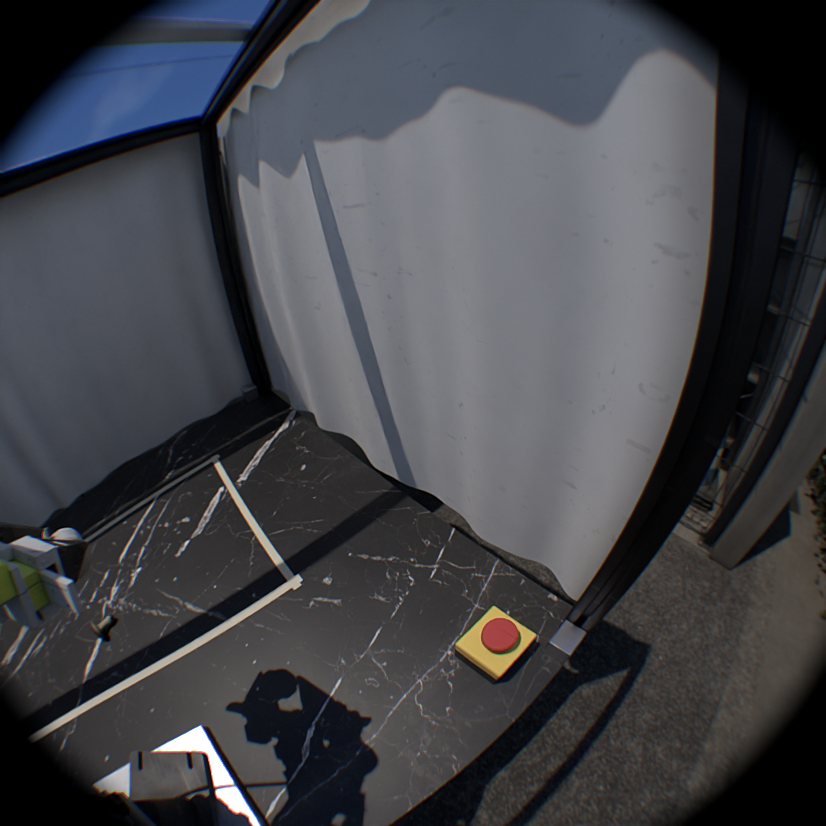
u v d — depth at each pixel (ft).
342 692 1.085
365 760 0.820
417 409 1.661
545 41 0.398
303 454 2.350
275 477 2.184
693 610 2.672
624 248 0.633
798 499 3.179
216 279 2.487
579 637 1.059
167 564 1.608
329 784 0.720
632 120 0.402
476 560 1.577
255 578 1.566
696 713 1.656
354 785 0.722
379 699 1.056
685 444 0.560
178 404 2.699
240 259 2.460
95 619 1.194
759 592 2.396
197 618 1.341
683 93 0.280
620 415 0.849
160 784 0.545
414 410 1.677
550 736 2.068
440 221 1.004
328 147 1.134
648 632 2.699
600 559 1.101
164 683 0.996
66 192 1.171
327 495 2.023
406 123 0.842
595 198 0.626
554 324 0.911
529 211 0.767
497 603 1.374
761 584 2.465
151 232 1.870
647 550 0.730
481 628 1.133
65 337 1.677
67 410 1.860
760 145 0.196
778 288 2.987
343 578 1.562
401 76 0.713
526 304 0.936
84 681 0.857
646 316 0.657
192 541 1.760
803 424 1.693
